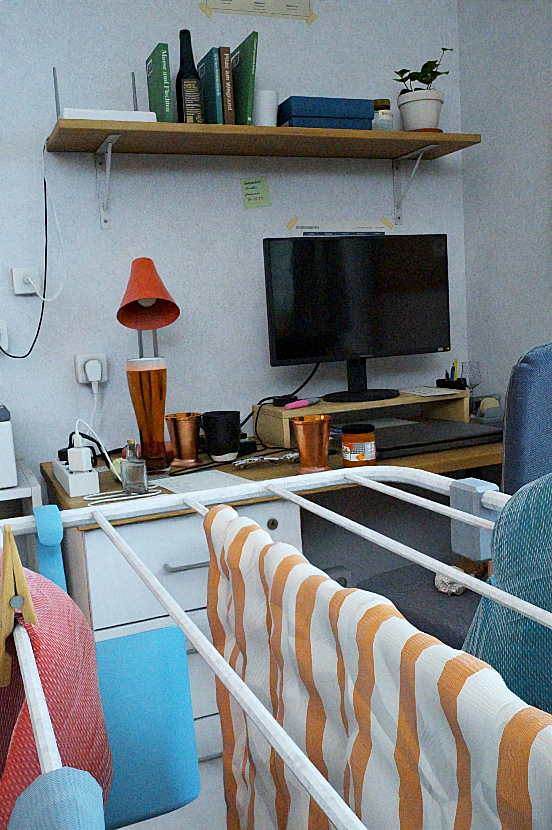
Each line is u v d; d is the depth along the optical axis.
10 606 0.331
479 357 2.227
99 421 1.877
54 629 0.348
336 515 0.486
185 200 1.907
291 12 1.965
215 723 1.416
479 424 1.936
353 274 1.877
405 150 2.009
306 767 0.218
